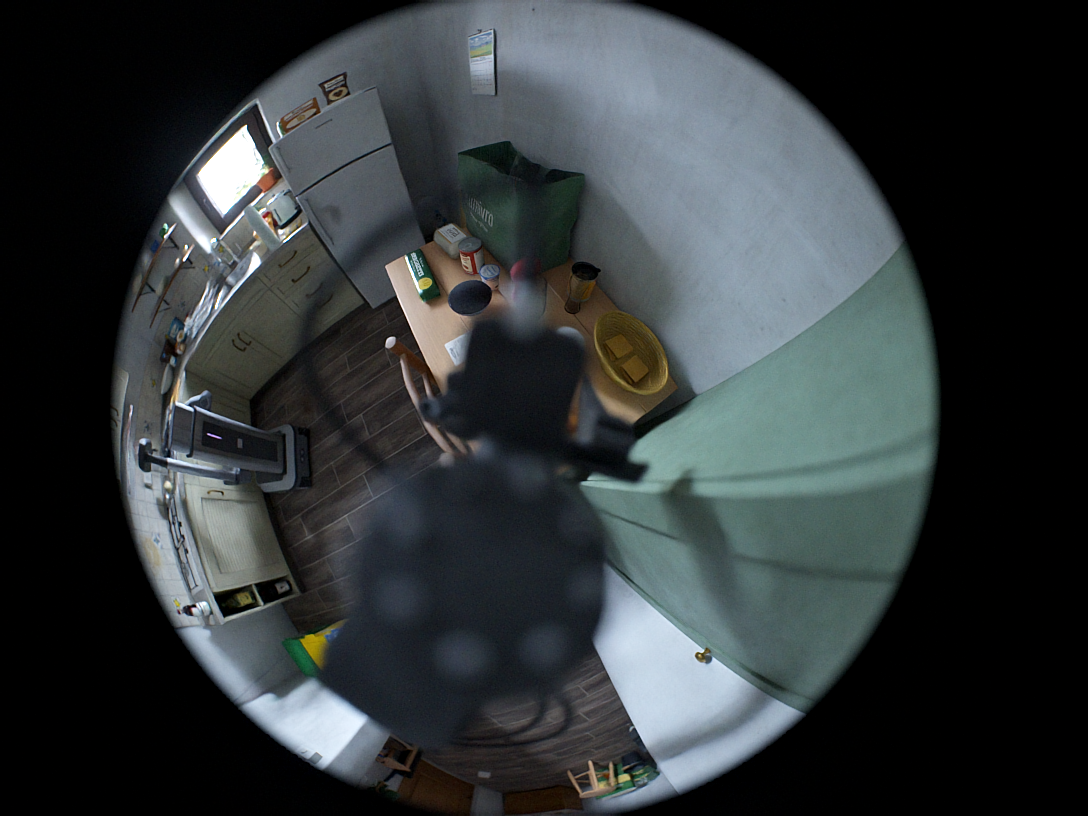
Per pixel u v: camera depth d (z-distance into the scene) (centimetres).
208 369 76.6
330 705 30.4
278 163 34.4
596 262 70.6
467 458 5.9
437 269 77.7
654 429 63.3
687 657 30.4
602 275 72.2
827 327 16.4
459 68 35.6
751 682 11.2
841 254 10.8
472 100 51.5
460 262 78.6
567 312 73.0
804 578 7.3
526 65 25.4
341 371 148.1
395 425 138.9
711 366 52.6
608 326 69.0
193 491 45.7
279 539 107.4
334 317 141.5
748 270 30.7
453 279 76.2
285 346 126.8
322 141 41.8
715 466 18.8
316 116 27.1
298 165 43.9
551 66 22.8
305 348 6.0
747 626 14.6
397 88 52.1
